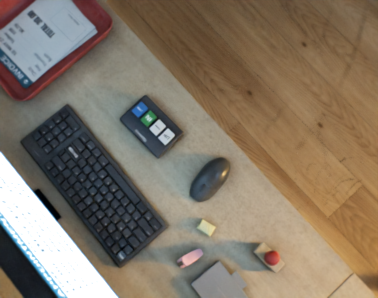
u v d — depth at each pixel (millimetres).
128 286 980
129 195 1000
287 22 1917
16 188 743
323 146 1812
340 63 1880
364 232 1746
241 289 960
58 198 1018
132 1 1941
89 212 993
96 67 1077
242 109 1845
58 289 542
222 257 990
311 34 1906
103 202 997
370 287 1706
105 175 1009
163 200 1015
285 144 1815
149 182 1023
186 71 1878
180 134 1024
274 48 1895
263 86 1863
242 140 1820
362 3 1931
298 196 1774
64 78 1073
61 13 1098
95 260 991
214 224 1004
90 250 995
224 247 994
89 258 992
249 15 1925
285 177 1789
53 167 1017
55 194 1020
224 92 1859
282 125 1830
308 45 1896
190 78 1872
